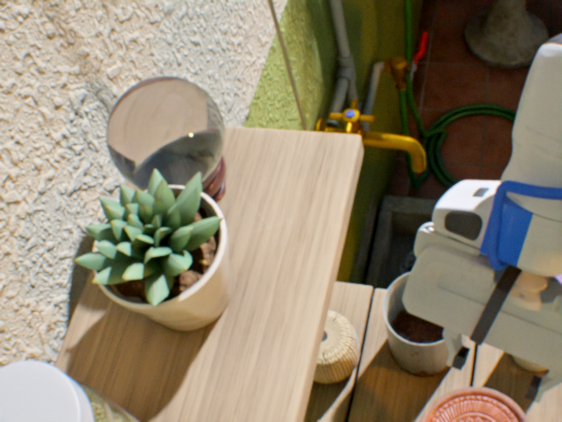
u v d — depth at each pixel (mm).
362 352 809
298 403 393
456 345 605
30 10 399
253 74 790
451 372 771
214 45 675
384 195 1746
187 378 414
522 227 487
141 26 533
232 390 404
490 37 2110
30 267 426
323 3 1062
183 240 372
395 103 1909
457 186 567
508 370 758
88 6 459
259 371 408
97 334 444
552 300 525
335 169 480
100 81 485
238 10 726
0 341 401
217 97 696
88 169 482
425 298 588
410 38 1493
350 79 1146
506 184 479
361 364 799
